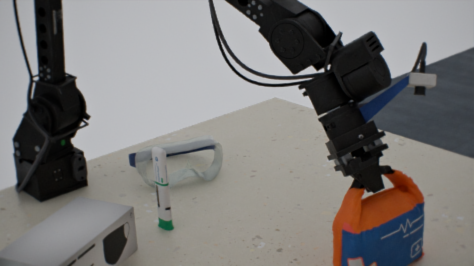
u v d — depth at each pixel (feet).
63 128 4.410
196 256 3.661
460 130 11.916
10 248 3.318
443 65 15.241
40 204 4.258
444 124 12.187
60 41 4.074
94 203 3.705
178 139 5.101
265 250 3.688
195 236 3.847
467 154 11.026
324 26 3.391
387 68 3.301
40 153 4.132
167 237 3.848
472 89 13.768
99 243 3.426
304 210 4.064
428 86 3.333
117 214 3.586
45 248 3.307
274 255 3.640
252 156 4.779
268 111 5.546
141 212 4.119
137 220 4.034
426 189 4.238
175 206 4.171
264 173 4.532
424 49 3.344
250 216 4.026
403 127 12.138
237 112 5.553
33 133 4.191
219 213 4.072
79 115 4.296
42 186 4.267
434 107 12.953
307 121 5.321
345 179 4.406
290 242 3.750
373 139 3.211
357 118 3.311
